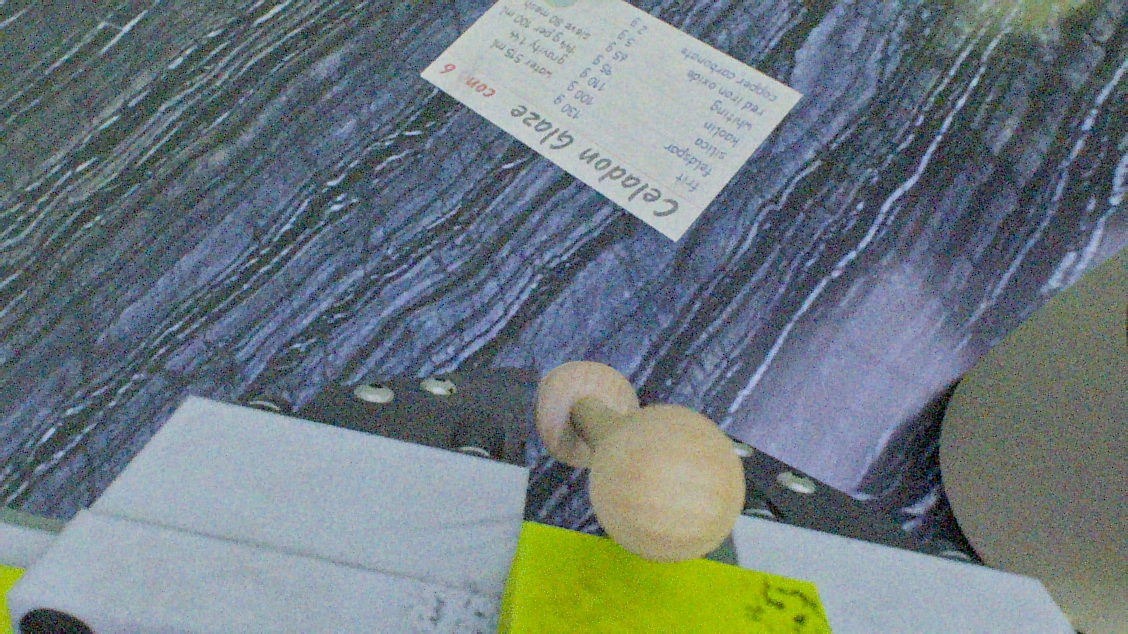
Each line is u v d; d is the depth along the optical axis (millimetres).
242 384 244
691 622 60
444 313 246
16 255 280
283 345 249
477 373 140
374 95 289
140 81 309
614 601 60
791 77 267
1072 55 255
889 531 102
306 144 283
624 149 262
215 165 285
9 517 84
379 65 295
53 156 298
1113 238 226
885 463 208
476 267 251
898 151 248
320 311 252
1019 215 233
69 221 283
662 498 52
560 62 283
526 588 59
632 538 53
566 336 236
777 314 230
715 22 282
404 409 106
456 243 256
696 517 52
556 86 278
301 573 67
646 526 52
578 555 63
